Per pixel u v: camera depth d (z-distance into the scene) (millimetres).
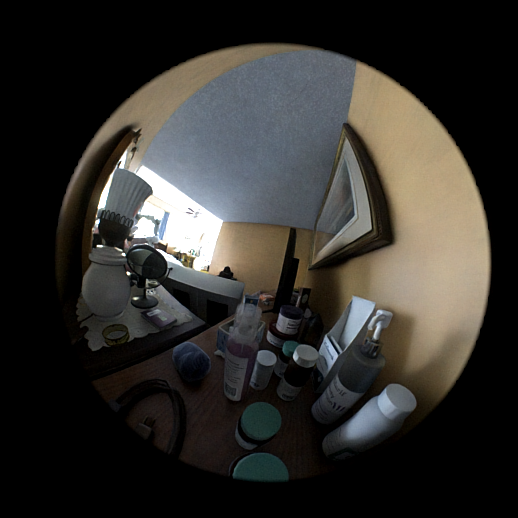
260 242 2213
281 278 470
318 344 316
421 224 66
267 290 2053
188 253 3846
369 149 154
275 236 2154
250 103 207
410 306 78
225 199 1486
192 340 199
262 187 1118
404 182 81
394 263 136
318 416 55
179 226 3352
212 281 903
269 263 2112
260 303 703
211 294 734
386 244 160
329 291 526
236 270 2262
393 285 130
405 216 101
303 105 197
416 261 80
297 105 205
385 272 161
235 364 90
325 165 619
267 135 458
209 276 982
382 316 73
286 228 2123
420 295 63
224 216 2201
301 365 112
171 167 666
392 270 139
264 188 1132
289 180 924
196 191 1254
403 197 96
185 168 746
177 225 3245
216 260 2431
